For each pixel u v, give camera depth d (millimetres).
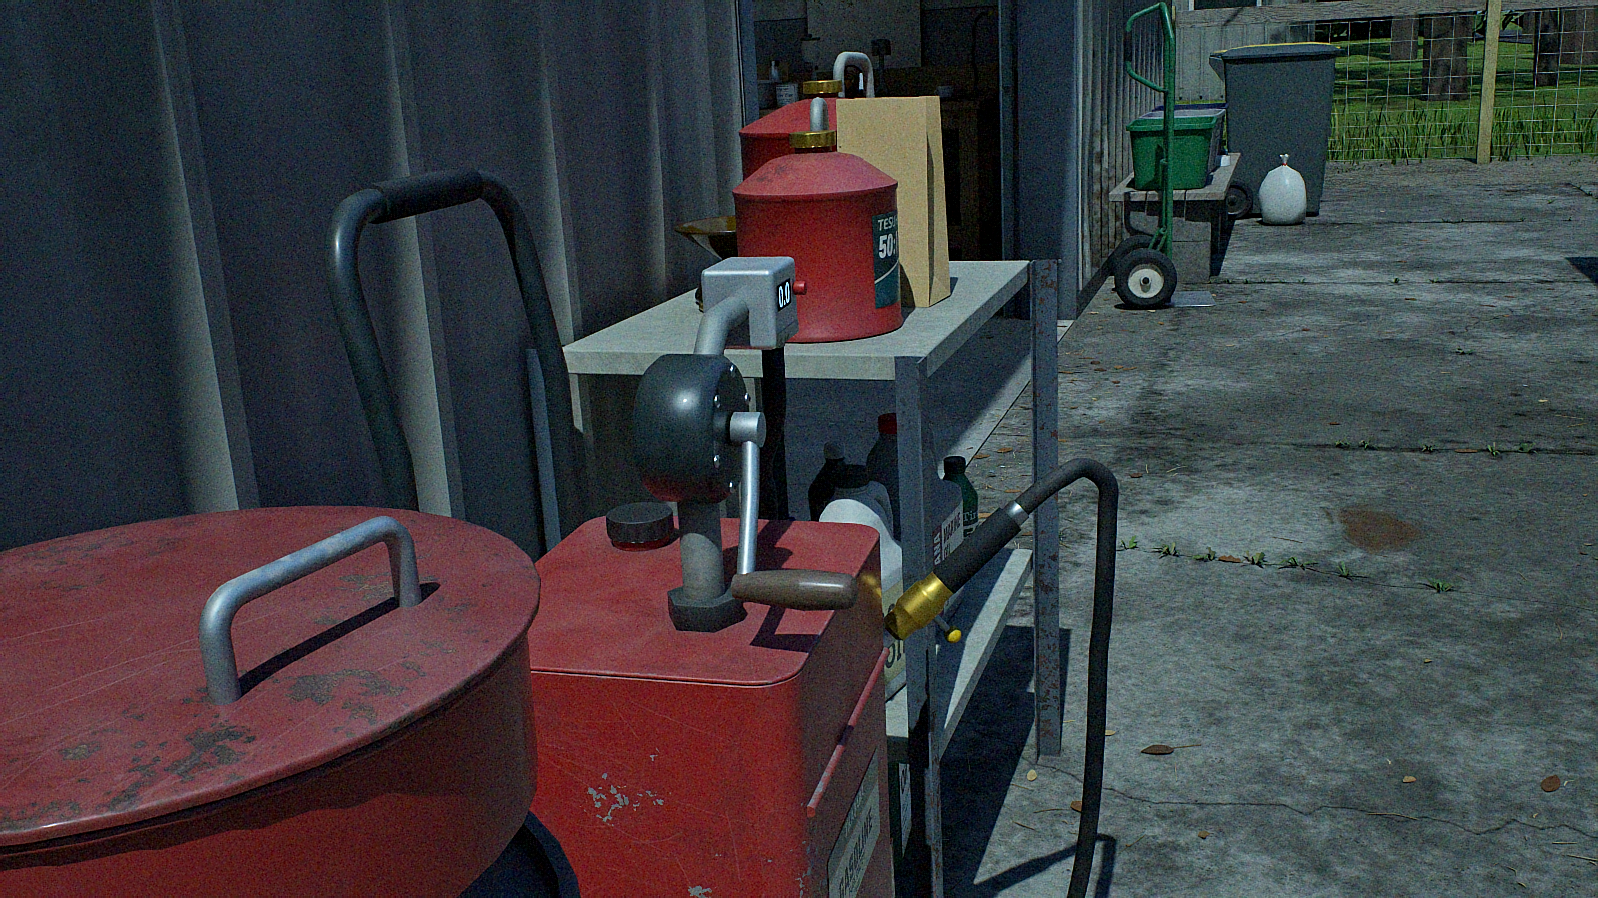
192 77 1160
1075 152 5728
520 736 562
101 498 1083
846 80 6975
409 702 479
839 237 1577
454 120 1529
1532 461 3718
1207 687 2545
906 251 1781
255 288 1240
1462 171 10741
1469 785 2172
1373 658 2623
